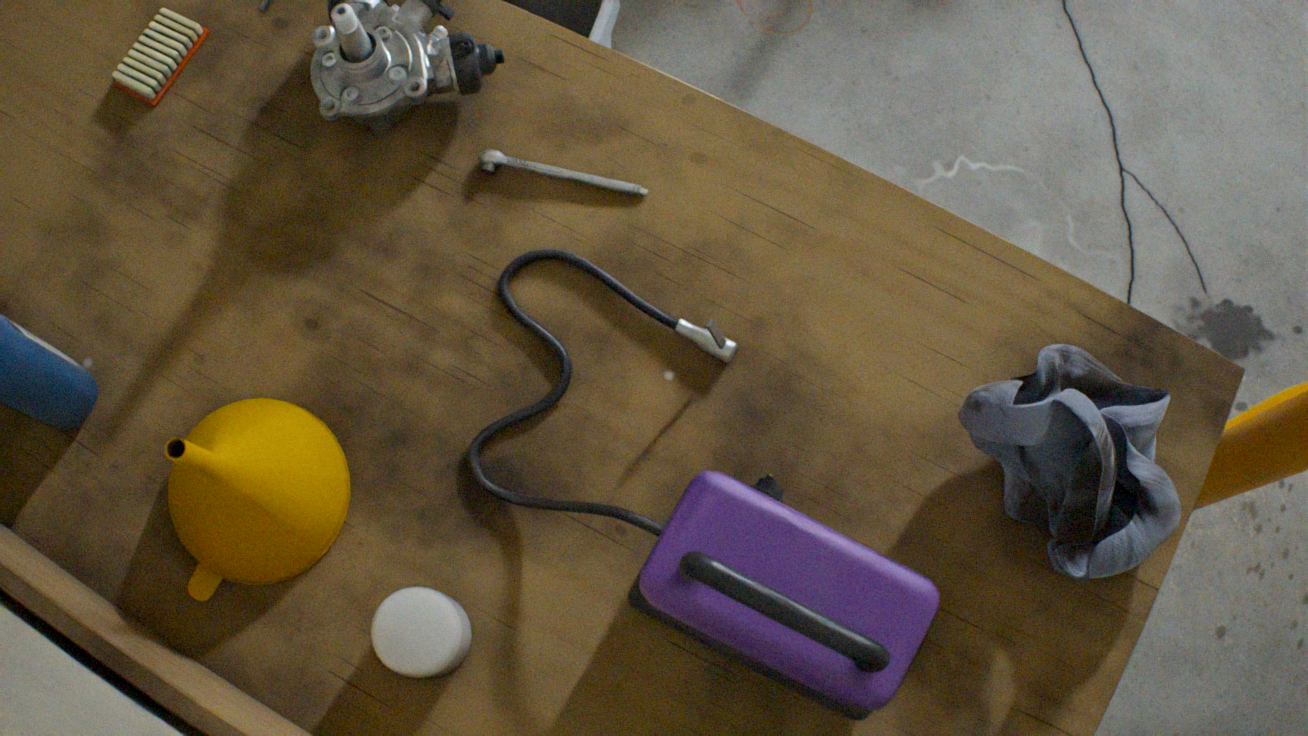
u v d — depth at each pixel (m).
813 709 0.857
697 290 0.944
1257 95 2.010
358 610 0.874
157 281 0.945
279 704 0.854
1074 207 1.941
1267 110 2.002
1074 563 0.854
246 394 0.919
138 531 0.888
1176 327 1.885
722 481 0.770
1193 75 2.018
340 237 0.956
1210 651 1.739
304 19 1.013
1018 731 0.851
